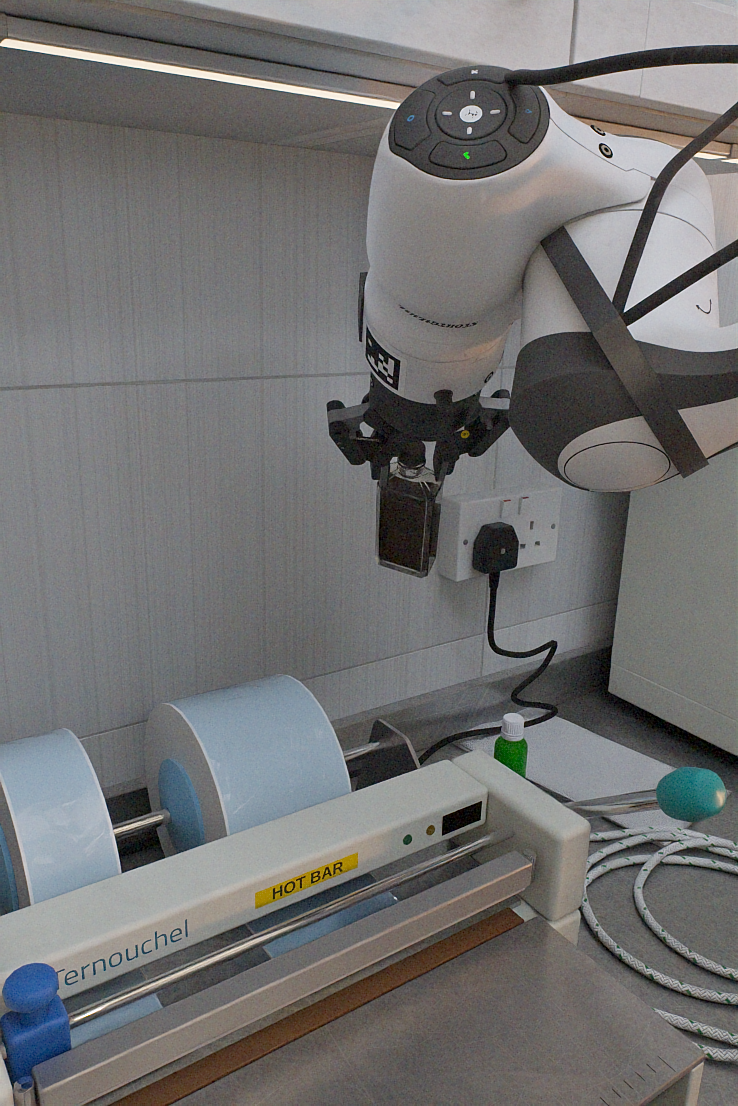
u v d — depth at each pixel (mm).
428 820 607
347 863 573
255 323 749
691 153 402
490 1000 535
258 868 542
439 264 420
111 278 672
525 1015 524
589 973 558
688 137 611
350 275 789
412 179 390
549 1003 534
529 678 1014
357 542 872
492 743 984
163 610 770
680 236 409
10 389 653
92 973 484
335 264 778
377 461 668
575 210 416
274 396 778
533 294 431
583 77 354
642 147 423
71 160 635
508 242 413
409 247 418
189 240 699
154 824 644
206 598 792
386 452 645
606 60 344
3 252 626
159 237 685
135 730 786
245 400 763
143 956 500
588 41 470
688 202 420
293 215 743
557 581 1058
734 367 366
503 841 633
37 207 631
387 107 492
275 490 803
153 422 721
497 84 393
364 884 632
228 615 809
